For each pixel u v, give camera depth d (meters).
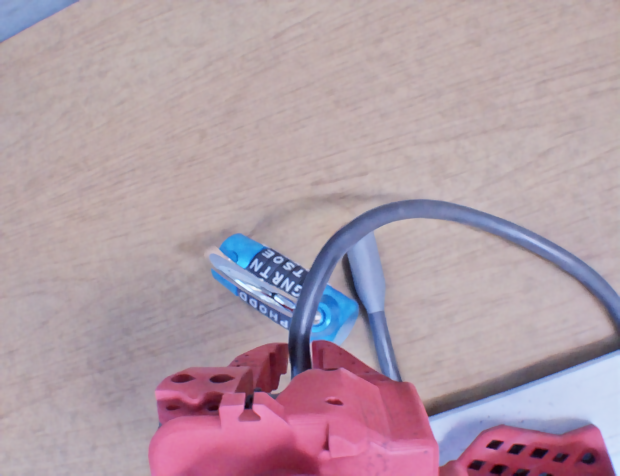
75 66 0.411
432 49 0.338
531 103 0.317
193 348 0.349
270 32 0.370
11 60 0.431
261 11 0.375
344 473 0.144
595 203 0.299
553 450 0.253
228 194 0.359
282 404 0.148
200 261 0.357
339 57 0.354
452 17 0.338
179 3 0.394
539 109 0.315
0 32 0.446
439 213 0.276
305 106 0.355
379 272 0.315
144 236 0.371
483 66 0.328
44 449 0.367
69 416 0.365
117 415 0.356
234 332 0.343
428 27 0.341
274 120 0.359
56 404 0.369
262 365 0.210
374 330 0.310
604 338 0.287
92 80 0.404
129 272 0.370
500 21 0.329
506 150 0.317
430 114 0.332
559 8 0.321
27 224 0.399
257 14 0.375
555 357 0.292
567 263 0.289
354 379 0.167
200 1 0.390
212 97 0.374
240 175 0.359
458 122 0.327
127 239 0.374
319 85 0.354
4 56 0.434
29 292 0.390
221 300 0.349
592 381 0.270
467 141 0.324
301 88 0.357
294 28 0.366
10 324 0.390
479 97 0.326
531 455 0.261
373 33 0.350
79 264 0.381
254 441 0.142
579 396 0.270
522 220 0.308
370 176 0.336
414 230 0.324
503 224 0.289
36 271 0.391
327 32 0.359
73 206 0.390
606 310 0.289
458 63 0.332
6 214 0.407
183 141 0.374
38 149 0.408
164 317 0.358
